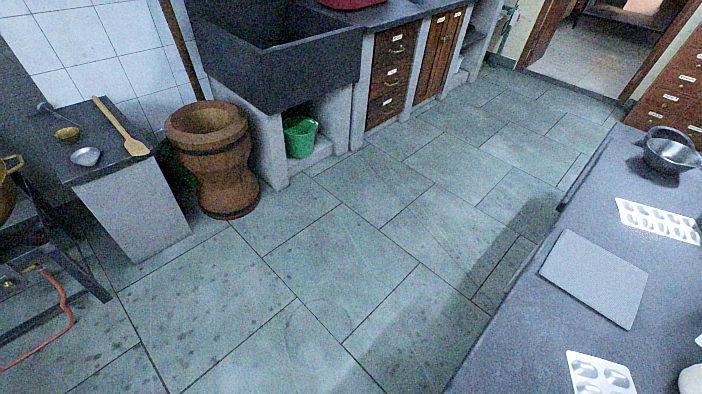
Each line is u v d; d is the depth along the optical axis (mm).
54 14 1189
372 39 1671
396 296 1411
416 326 1320
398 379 1174
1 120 1237
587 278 569
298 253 1546
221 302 1347
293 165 1878
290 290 1404
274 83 1344
